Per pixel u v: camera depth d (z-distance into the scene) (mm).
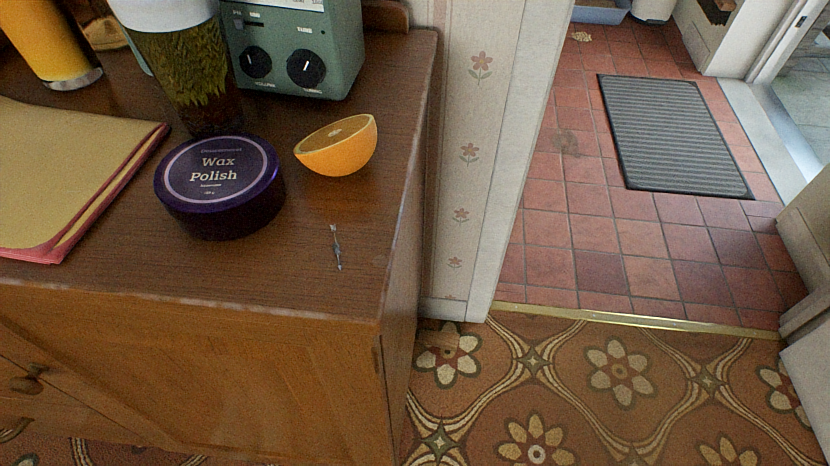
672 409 1132
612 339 1249
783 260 1448
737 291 1366
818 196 1390
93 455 1020
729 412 1132
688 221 1541
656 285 1369
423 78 540
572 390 1154
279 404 565
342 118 486
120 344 462
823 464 1063
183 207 345
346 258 369
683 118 1906
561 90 2017
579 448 1066
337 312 337
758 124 1907
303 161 394
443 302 1206
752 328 1284
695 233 1507
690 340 1255
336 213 399
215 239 372
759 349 1245
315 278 356
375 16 591
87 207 383
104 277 349
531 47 629
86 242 370
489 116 743
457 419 1098
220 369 489
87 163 416
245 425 663
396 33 607
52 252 355
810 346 1128
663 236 1496
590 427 1097
